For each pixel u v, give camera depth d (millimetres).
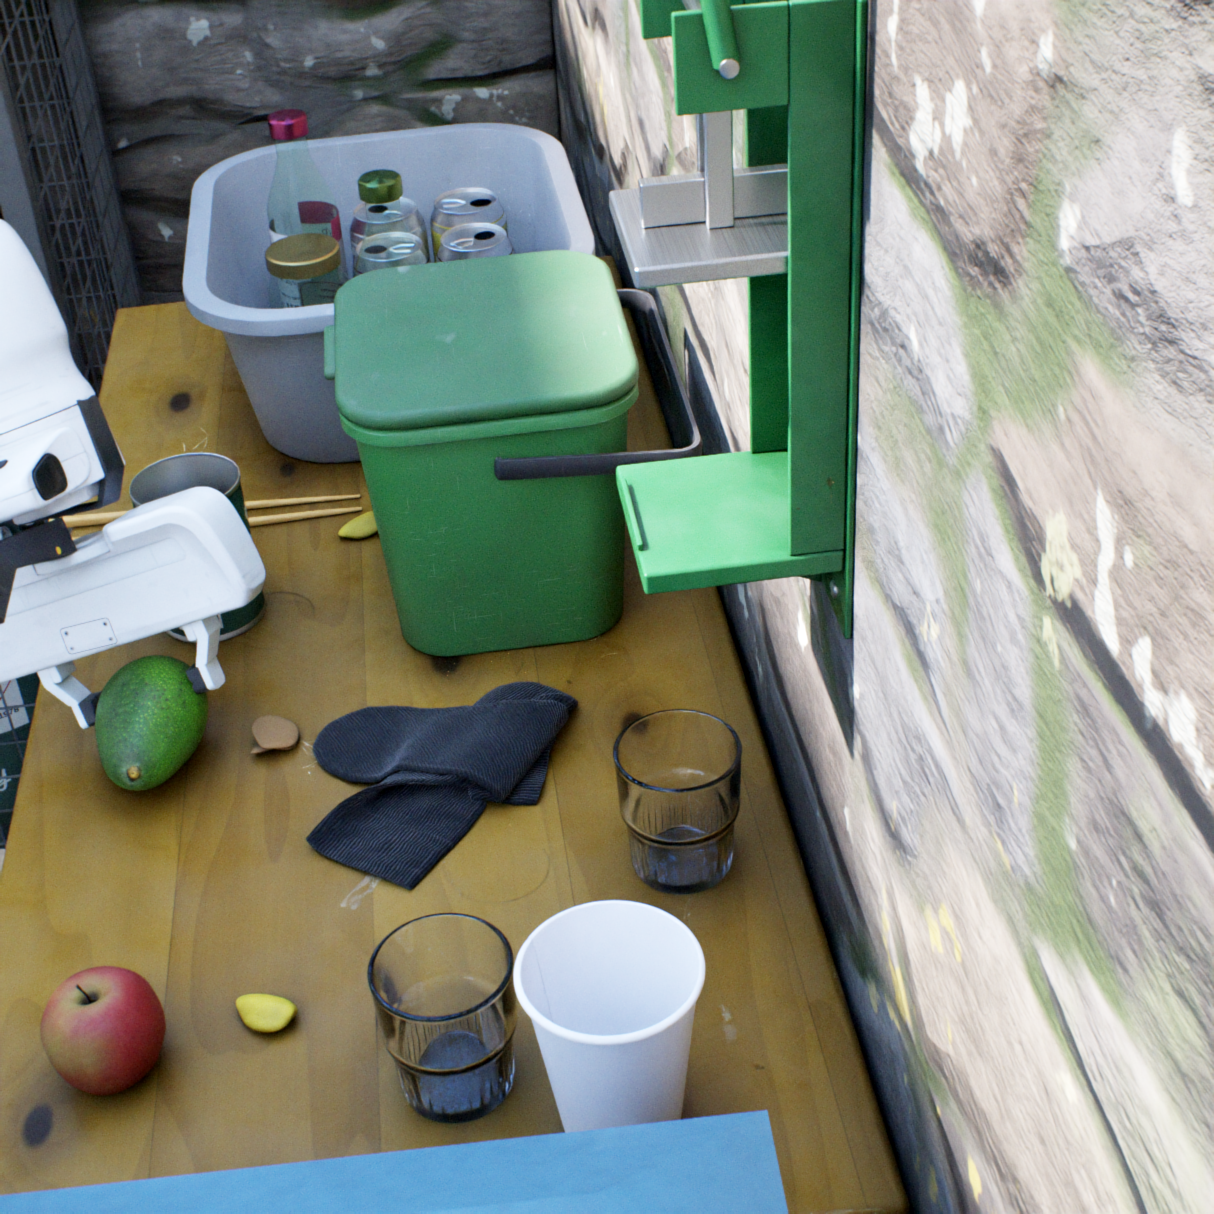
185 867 1096
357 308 1239
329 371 1177
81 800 1151
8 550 1039
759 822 1098
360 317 1228
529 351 1174
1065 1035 605
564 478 1168
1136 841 514
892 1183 885
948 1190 811
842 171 740
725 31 693
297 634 1283
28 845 1120
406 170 1648
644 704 1197
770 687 1146
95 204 2244
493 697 1197
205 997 1009
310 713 1210
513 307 1227
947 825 732
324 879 1080
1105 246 483
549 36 2231
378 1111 938
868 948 928
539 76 2257
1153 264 452
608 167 1765
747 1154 706
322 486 1444
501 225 1587
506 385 1139
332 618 1297
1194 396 437
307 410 1431
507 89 2261
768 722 1172
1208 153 413
